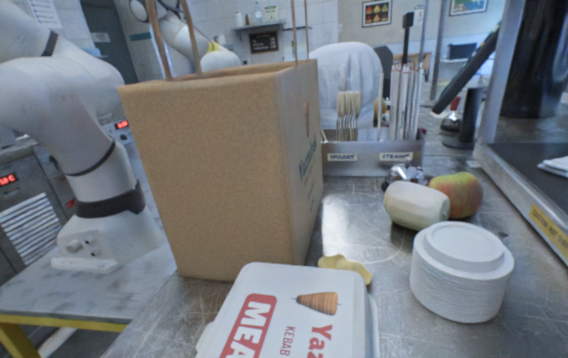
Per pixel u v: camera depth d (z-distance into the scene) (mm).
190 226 328
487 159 539
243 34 3409
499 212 431
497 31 540
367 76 740
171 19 1117
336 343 190
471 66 580
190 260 355
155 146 290
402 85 531
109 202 533
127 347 286
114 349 286
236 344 196
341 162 594
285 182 273
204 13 3425
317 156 469
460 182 400
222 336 203
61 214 1379
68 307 481
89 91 470
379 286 325
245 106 248
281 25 3172
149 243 602
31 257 1260
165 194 316
